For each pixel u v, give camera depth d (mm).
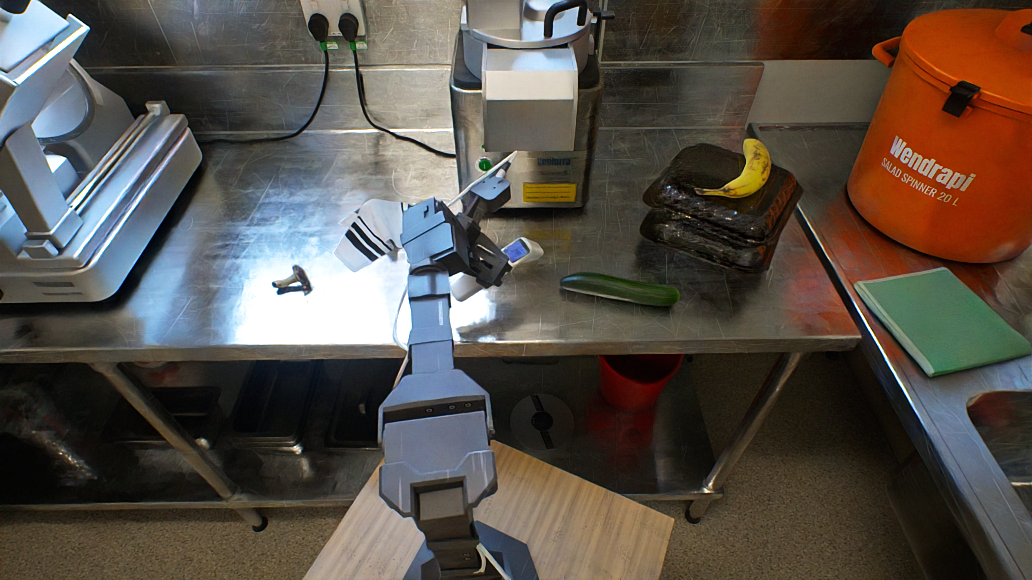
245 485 1405
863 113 1308
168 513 1573
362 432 1502
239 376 1631
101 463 1445
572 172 1009
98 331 884
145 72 1179
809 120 1319
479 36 832
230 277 966
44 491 1393
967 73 828
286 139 1269
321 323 895
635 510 876
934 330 881
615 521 864
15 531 1538
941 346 859
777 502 1594
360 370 1641
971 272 985
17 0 606
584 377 1628
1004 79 807
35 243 821
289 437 1359
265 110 1249
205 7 1106
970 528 692
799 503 1592
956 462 732
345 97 1230
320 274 971
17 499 1379
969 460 742
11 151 730
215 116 1257
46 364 1660
